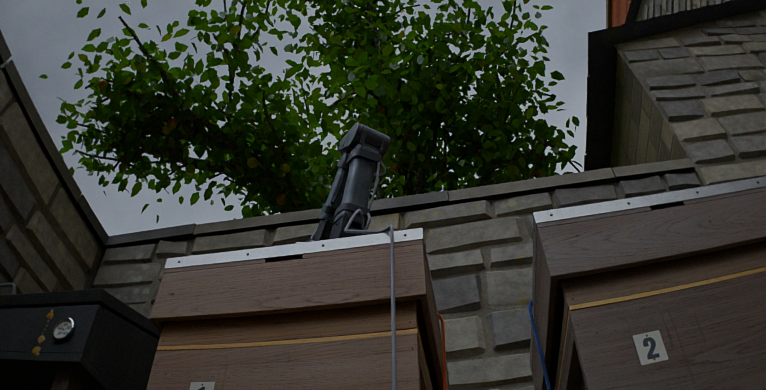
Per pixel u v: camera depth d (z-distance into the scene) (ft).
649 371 2.416
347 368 2.767
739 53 8.510
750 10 9.700
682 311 2.618
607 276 2.897
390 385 2.653
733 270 2.721
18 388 3.302
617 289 2.819
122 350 3.468
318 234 4.475
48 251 6.158
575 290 2.873
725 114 7.320
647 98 8.068
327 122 8.807
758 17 9.508
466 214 6.775
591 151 10.674
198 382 2.817
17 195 5.694
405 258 3.176
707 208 3.014
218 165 9.005
